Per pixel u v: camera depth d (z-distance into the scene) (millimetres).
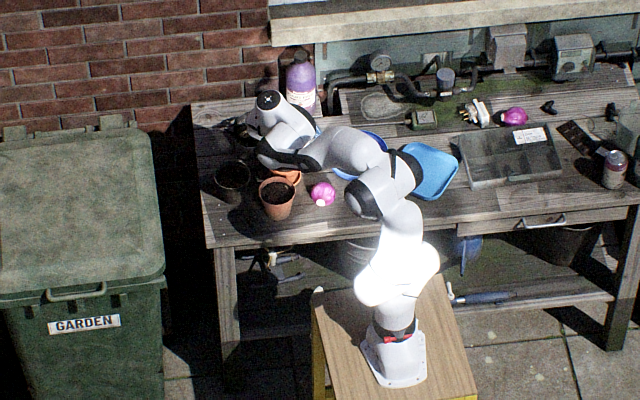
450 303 5015
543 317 5787
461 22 5098
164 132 5374
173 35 5050
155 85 5200
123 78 5160
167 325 5622
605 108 5232
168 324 5620
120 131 5022
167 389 5613
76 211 4815
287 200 4920
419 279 4647
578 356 5688
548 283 5504
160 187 5581
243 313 5436
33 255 4724
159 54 5104
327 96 5229
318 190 4967
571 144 5142
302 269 5541
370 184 4384
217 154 5126
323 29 5047
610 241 5607
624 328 5602
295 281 5512
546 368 5660
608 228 5640
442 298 5025
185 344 5721
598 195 5023
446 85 5094
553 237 5406
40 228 4779
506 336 5741
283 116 4683
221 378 5639
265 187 4950
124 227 4782
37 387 5156
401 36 5141
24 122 5254
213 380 5634
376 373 4855
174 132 5382
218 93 5265
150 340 5042
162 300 5602
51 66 5081
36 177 4892
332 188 4981
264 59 5173
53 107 5218
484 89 5281
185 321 5777
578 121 5200
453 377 4856
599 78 5308
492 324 5771
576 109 5230
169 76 5177
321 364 5271
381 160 4436
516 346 5713
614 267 5542
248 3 4980
